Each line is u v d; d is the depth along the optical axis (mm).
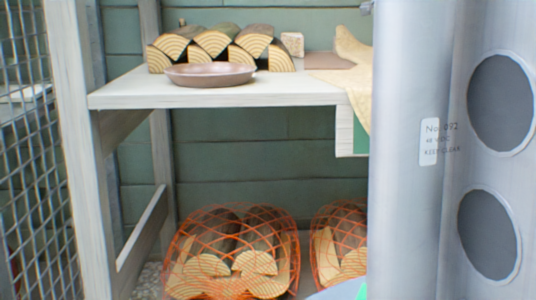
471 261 361
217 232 1207
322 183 1664
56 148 1556
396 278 352
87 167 894
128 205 1627
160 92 885
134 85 952
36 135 1542
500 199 325
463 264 371
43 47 1476
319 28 1529
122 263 1098
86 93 861
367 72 1047
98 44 1444
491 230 337
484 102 332
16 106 1144
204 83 910
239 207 1661
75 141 880
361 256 1186
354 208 1392
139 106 873
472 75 340
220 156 1608
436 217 347
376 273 361
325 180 1662
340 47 1359
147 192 1621
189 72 1036
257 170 1631
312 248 1563
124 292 1104
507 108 312
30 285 1499
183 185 1624
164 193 1523
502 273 331
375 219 352
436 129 325
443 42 312
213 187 1634
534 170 296
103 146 990
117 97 866
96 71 1464
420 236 343
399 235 343
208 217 1353
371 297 371
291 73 1098
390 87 320
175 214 1597
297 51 1358
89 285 955
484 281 348
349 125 915
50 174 1576
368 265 371
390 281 354
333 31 1535
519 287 318
